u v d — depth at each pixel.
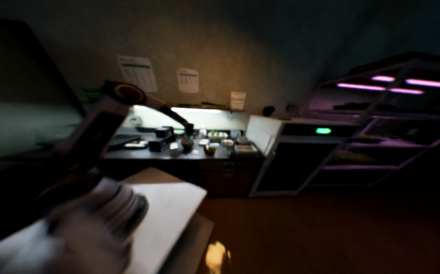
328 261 0.624
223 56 0.829
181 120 0.435
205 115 1.099
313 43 0.828
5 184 0.643
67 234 0.080
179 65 0.840
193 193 0.475
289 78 0.959
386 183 1.401
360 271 0.591
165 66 0.837
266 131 0.730
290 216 0.883
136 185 0.503
